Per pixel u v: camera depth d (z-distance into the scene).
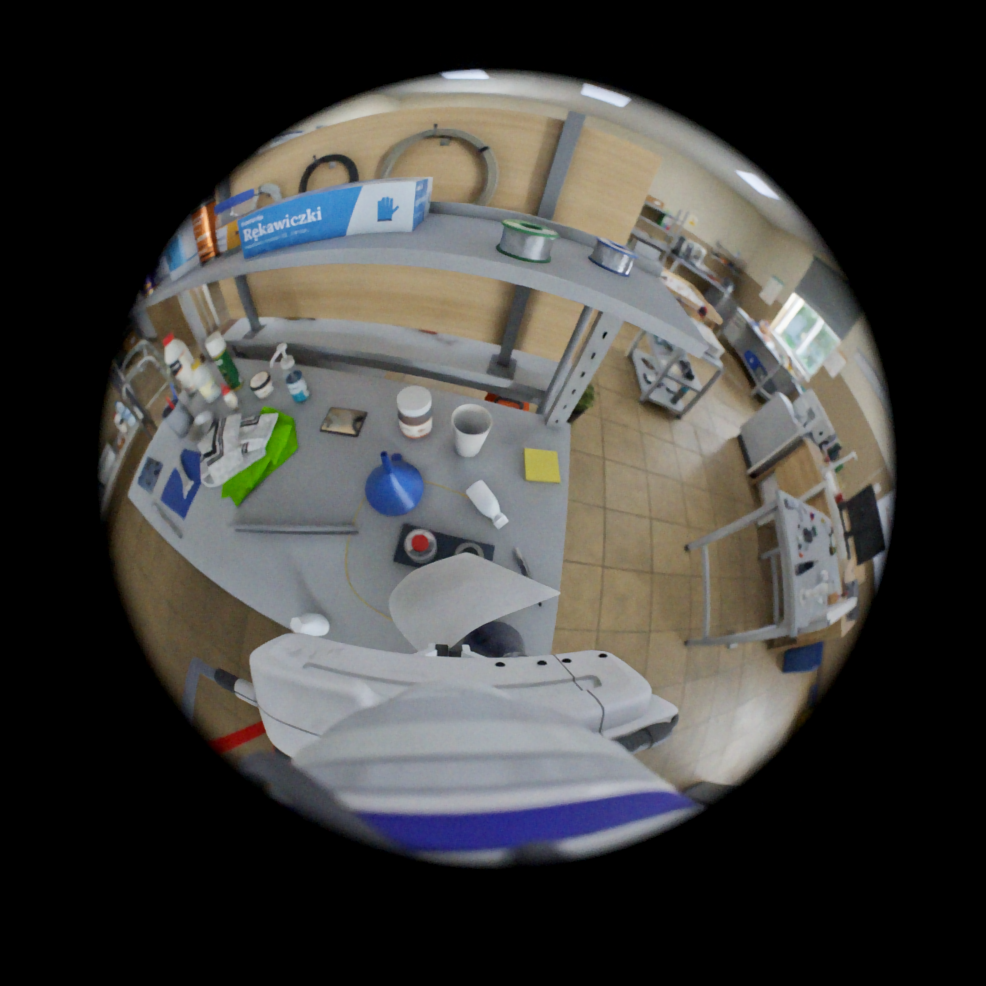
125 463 0.799
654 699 0.093
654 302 0.228
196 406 0.497
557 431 0.666
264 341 0.635
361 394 0.616
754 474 1.900
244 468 0.460
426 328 0.675
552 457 0.616
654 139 1.653
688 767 0.689
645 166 0.235
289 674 0.065
